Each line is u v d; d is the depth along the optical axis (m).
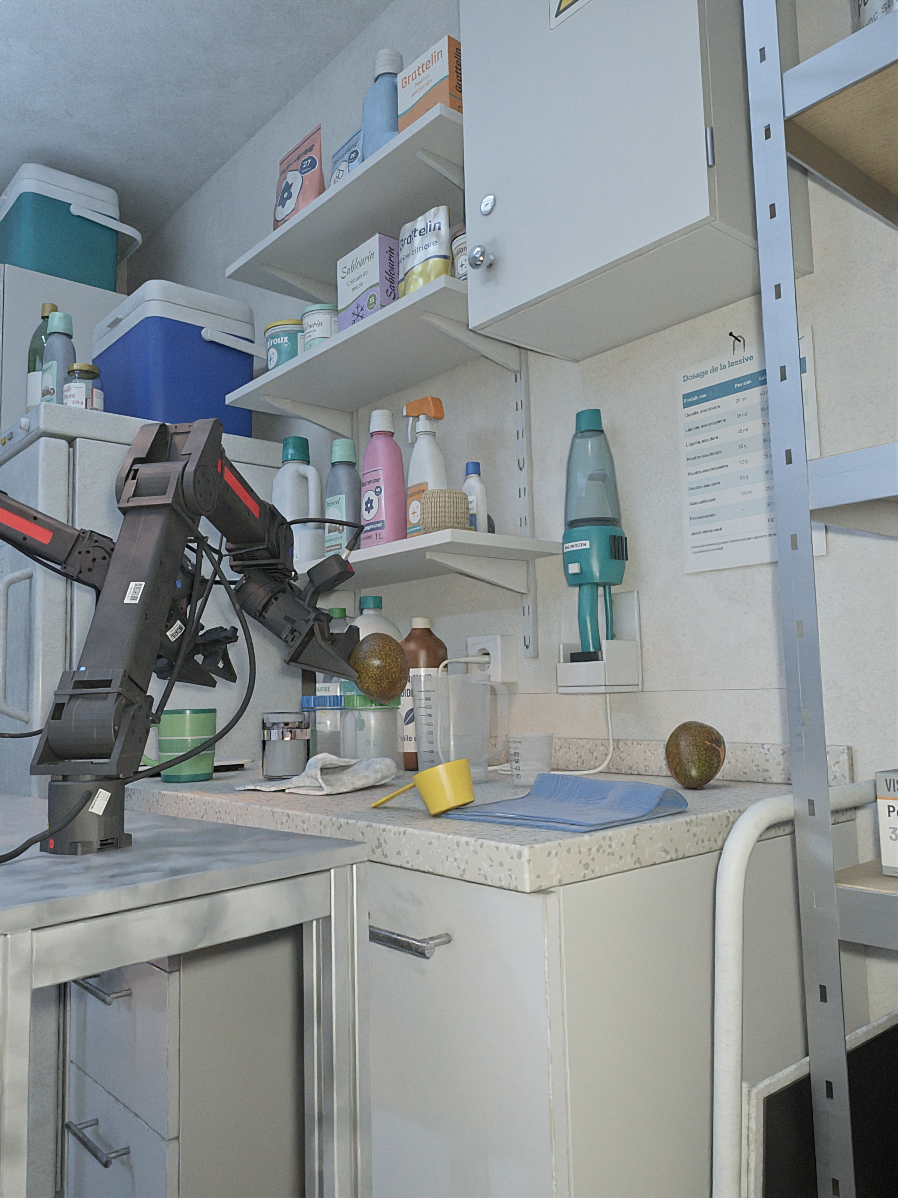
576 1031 0.770
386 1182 0.904
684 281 1.206
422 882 0.884
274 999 1.400
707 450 1.295
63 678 0.818
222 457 1.036
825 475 0.793
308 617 1.140
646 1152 0.812
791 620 0.808
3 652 1.617
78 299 2.316
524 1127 0.768
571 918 0.779
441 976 0.857
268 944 1.402
